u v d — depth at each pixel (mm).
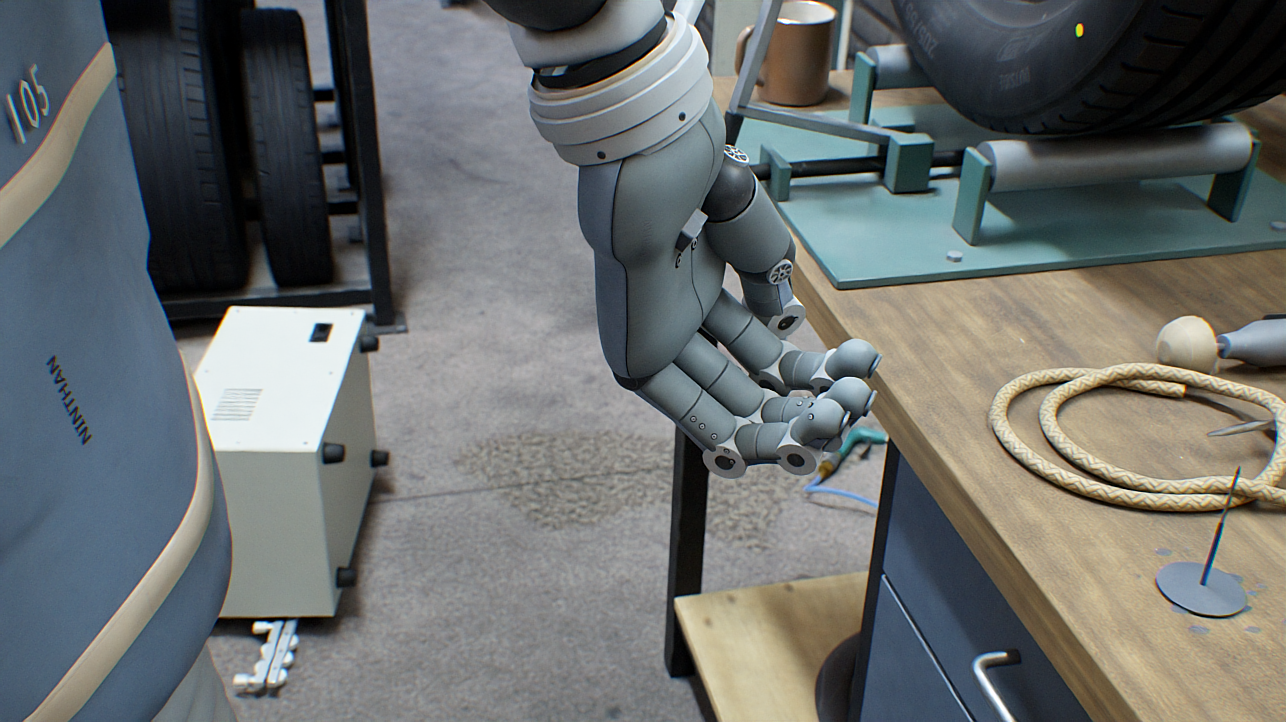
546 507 2324
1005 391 978
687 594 1907
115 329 757
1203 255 1206
